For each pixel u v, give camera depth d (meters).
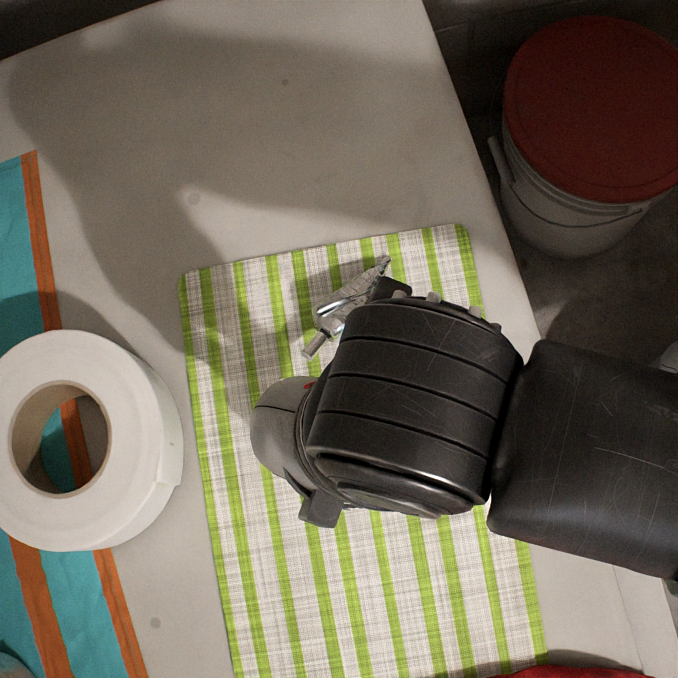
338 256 0.625
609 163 1.159
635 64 1.188
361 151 0.641
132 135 0.645
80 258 0.627
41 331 0.616
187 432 0.604
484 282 0.623
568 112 1.173
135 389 0.554
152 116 0.648
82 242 0.629
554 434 0.250
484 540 0.590
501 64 1.385
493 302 0.620
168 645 0.578
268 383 0.609
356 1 0.665
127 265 0.626
